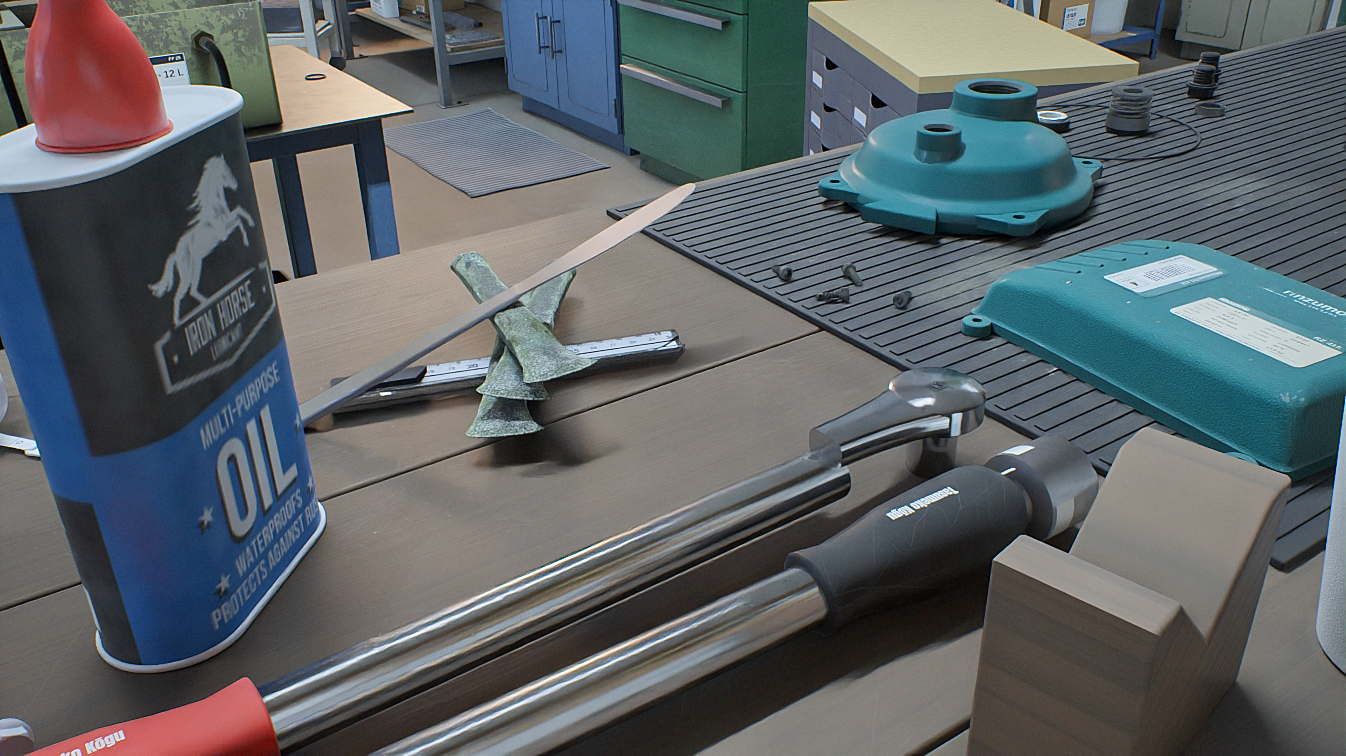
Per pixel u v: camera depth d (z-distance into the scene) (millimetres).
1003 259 651
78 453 332
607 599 372
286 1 4817
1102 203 728
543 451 486
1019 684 301
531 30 4089
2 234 301
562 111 4066
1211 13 4705
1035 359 540
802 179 783
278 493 405
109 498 340
